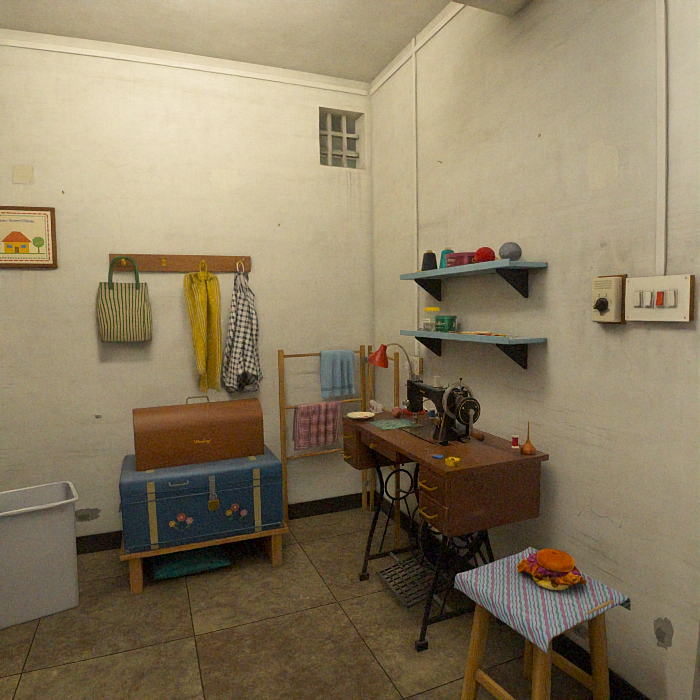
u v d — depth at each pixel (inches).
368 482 126.57
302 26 94.23
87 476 101.58
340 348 121.15
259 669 68.20
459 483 62.85
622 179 57.21
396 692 63.58
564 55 63.97
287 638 74.97
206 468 91.12
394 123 108.82
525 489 67.13
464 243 87.05
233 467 92.36
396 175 109.15
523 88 71.43
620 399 58.99
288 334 115.96
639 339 56.27
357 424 88.52
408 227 105.30
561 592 54.76
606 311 58.24
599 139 59.79
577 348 64.82
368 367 120.77
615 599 53.05
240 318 105.35
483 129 80.51
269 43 100.19
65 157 96.05
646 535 56.23
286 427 117.31
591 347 62.70
